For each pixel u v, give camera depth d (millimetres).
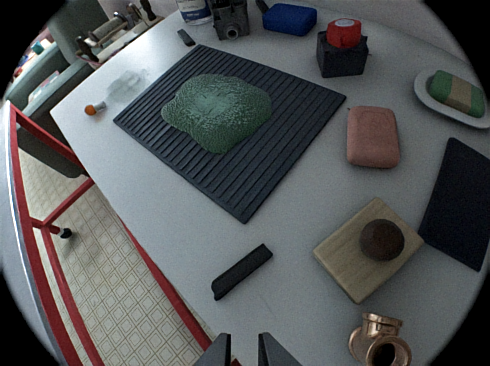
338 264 222
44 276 367
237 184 297
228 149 323
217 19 425
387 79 336
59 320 324
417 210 245
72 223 1299
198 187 309
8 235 373
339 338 209
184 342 912
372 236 185
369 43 380
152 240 294
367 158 261
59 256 1217
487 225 213
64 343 295
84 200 1356
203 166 320
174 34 518
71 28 906
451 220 226
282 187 291
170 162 337
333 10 446
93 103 461
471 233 215
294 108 334
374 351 148
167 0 830
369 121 277
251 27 466
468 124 262
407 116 300
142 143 366
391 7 362
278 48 416
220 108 352
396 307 209
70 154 970
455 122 282
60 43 1051
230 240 274
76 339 988
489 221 214
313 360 205
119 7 1171
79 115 454
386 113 279
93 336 983
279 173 294
